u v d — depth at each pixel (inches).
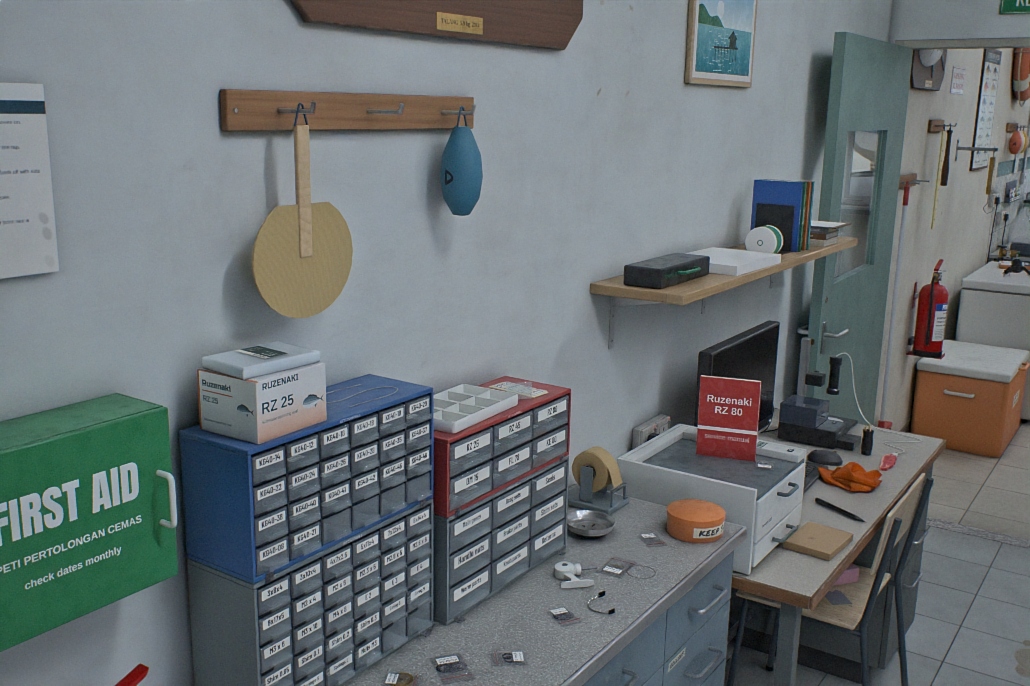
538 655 67.59
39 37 48.02
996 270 253.60
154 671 59.28
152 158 54.13
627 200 99.76
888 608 124.73
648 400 110.56
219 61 56.83
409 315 74.12
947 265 236.98
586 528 87.03
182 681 61.17
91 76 50.52
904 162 189.10
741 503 91.79
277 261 59.21
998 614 147.73
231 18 57.08
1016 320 235.03
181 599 60.18
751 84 120.15
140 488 51.26
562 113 87.49
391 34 68.18
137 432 50.62
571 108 88.60
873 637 126.44
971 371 214.82
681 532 85.86
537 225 86.77
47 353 50.72
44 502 46.90
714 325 123.18
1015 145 276.96
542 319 89.69
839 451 127.55
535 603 74.67
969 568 162.58
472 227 79.01
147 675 58.89
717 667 91.02
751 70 119.68
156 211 54.82
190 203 56.59
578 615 73.02
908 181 185.67
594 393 99.88
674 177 107.86
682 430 107.46
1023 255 279.57
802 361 137.59
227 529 56.44
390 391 65.94
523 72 81.71
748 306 131.92
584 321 96.08
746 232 127.52
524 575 79.11
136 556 51.67
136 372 55.25
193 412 58.90
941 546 170.66
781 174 135.02
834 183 139.11
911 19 165.92
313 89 63.03
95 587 49.89
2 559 45.59
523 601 74.94
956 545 171.17
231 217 59.14
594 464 91.91
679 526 85.90
